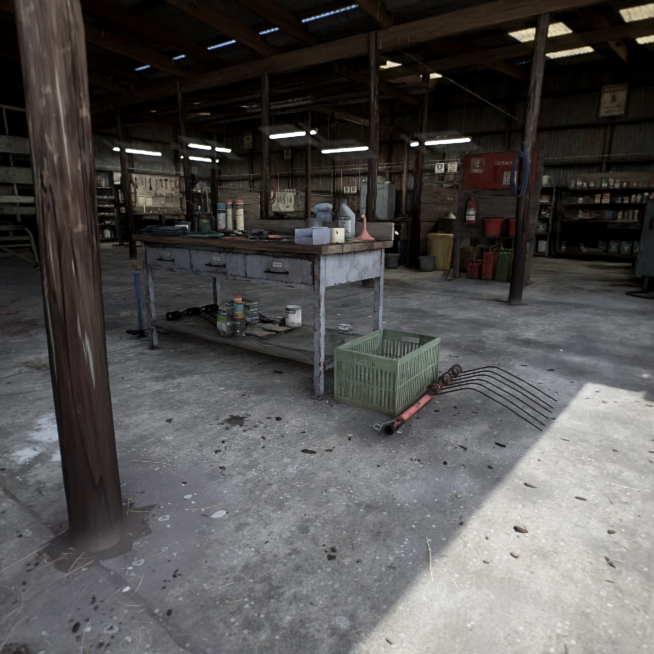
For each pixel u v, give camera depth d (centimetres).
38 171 113.9
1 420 217.3
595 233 1051.3
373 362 274.7
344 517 150.9
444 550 136.6
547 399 249.4
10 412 225.9
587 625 112.2
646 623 112.9
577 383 273.6
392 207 1318.8
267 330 304.6
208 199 1666.6
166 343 346.4
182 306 481.3
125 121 1245.6
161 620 112.7
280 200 1264.5
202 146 1318.4
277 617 113.4
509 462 185.5
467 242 839.5
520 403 243.7
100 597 118.7
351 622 112.2
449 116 1208.0
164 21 622.5
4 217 889.6
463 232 688.4
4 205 845.9
